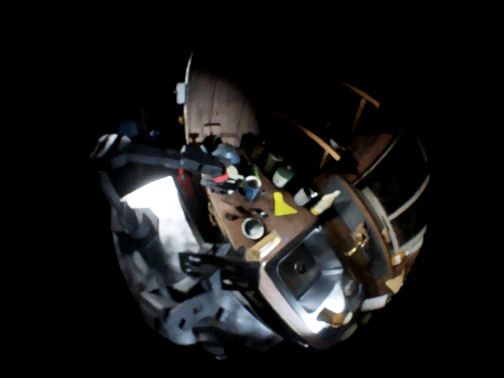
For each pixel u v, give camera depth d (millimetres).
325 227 558
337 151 390
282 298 310
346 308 267
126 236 261
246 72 388
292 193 680
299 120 494
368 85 143
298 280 507
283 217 552
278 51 299
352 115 345
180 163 222
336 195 481
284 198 634
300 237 503
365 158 363
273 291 325
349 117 363
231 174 460
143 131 1702
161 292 61
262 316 730
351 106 325
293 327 217
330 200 514
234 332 196
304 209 629
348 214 517
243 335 191
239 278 128
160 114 2640
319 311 271
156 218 379
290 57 348
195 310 64
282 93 598
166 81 2160
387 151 260
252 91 510
